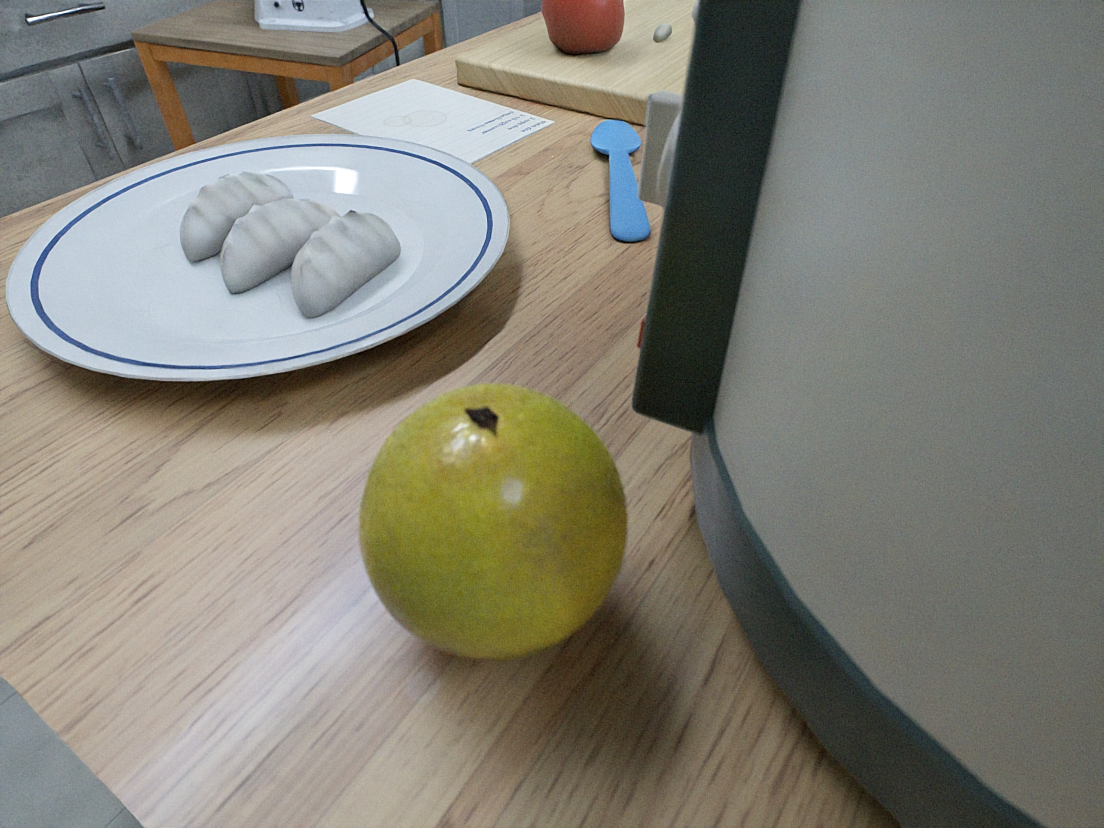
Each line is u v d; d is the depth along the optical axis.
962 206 0.099
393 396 0.295
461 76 0.566
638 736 0.193
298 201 0.359
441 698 0.201
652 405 0.221
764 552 0.177
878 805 0.181
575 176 0.451
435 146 0.481
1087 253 0.086
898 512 0.128
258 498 0.254
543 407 0.179
